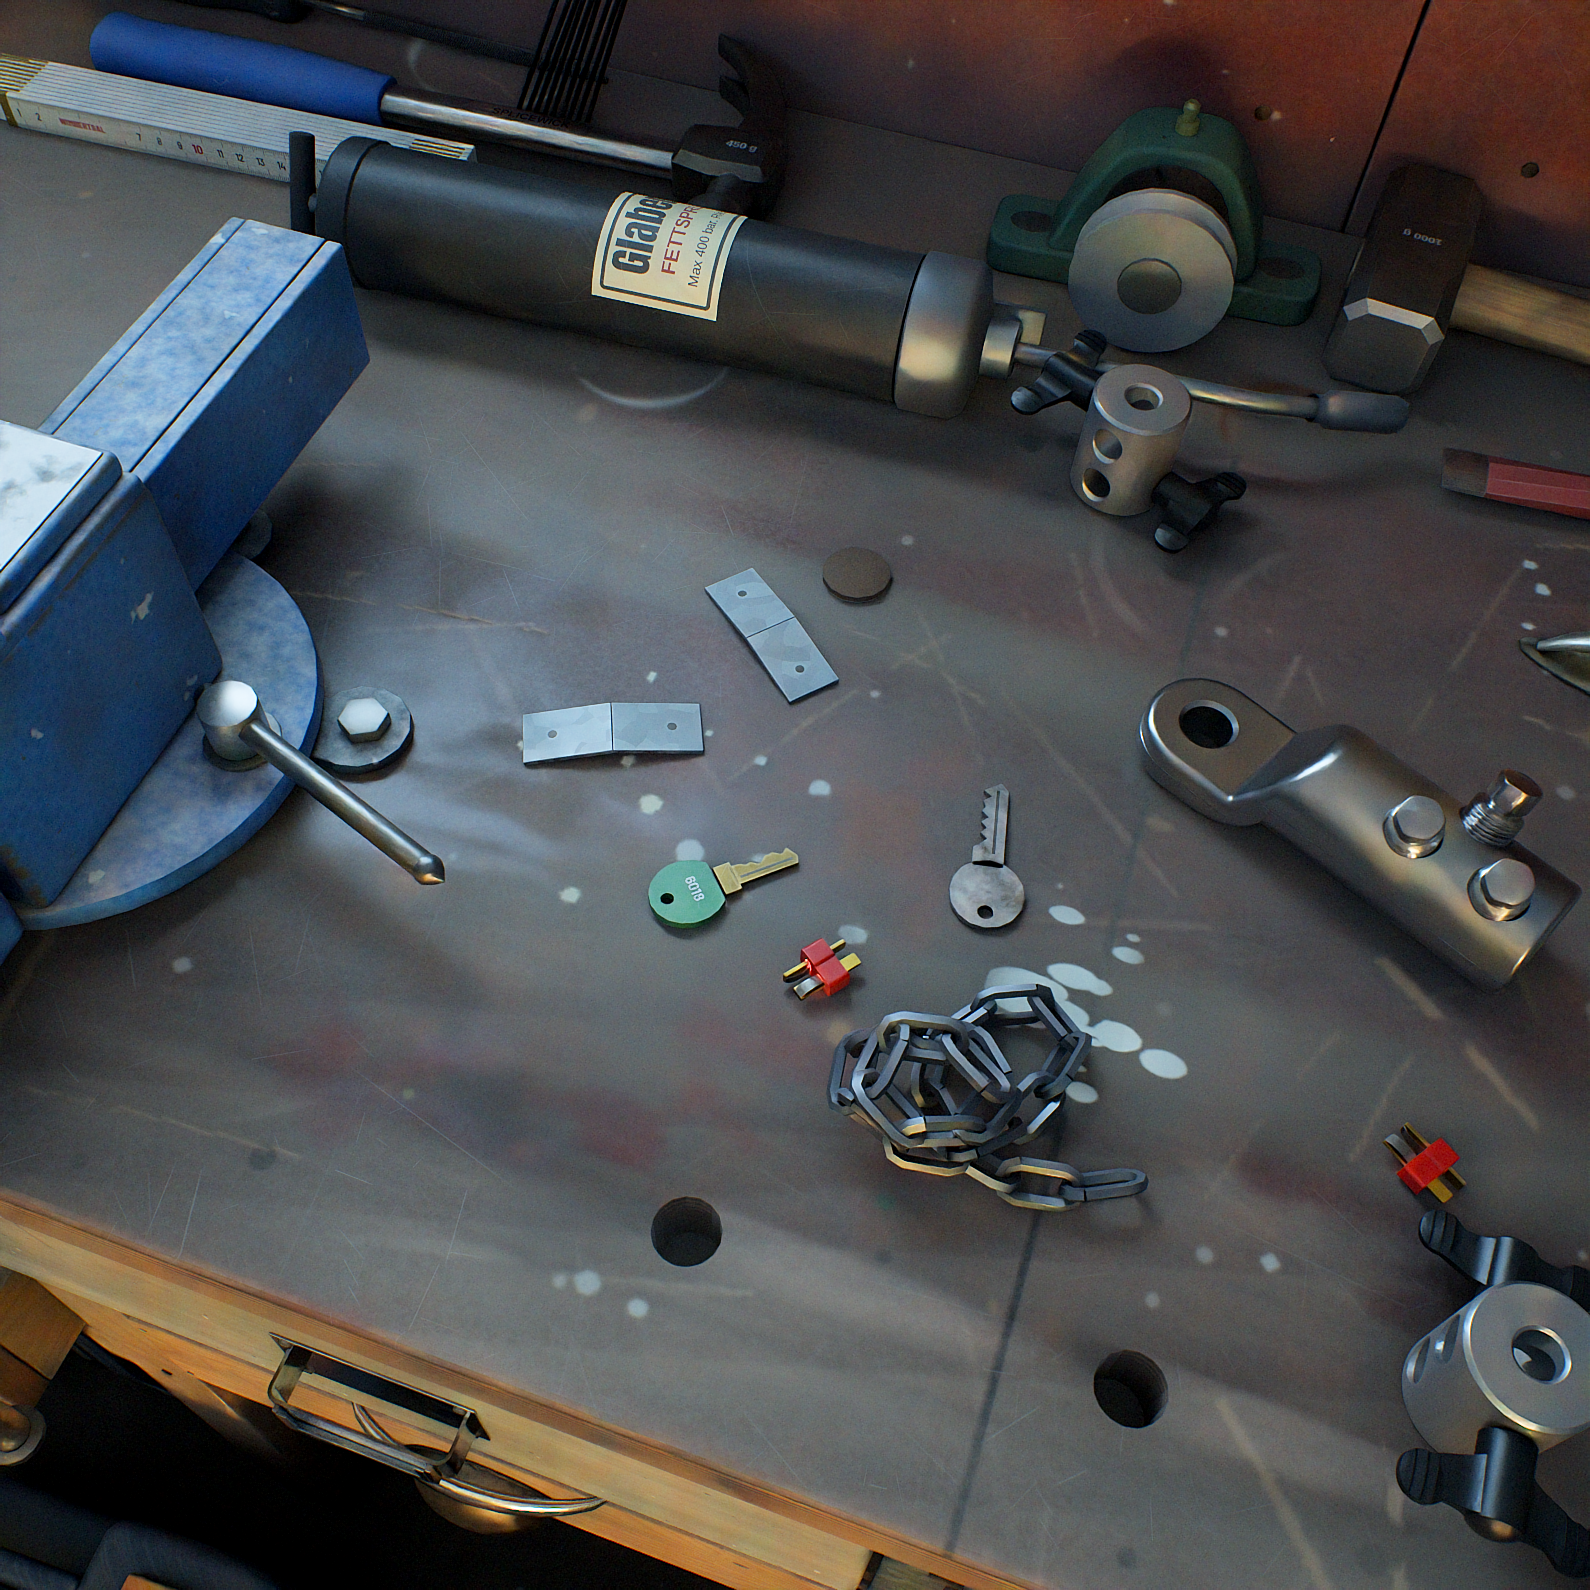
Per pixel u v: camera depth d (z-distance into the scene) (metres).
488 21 0.755
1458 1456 0.367
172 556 0.466
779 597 0.561
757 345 0.593
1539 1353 0.386
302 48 0.752
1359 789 0.467
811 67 0.718
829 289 0.578
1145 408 0.581
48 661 0.425
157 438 0.485
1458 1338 0.378
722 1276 0.422
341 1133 0.441
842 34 0.700
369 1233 0.425
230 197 0.684
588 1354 0.409
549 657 0.542
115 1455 1.204
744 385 0.625
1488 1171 0.445
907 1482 0.394
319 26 0.763
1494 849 0.457
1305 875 0.500
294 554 0.566
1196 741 0.530
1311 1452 0.400
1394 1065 0.463
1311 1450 0.401
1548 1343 0.378
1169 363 0.640
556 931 0.481
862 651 0.548
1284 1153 0.446
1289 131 0.668
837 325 0.579
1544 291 0.627
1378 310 0.603
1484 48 0.616
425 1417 0.570
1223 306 0.609
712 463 0.599
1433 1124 0.453
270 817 0.492
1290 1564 0.385
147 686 0.473
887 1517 0.389
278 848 0.495
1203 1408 0.406
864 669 0.543
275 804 0.492
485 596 0.557
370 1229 0.426
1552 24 0.601
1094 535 0.583
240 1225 0.426
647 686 0.536
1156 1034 0.467
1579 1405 0.366
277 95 0.703
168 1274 0.434
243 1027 0.459
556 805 0.507
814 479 0.596
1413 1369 0.407
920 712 0.533
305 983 0.468
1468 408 0.630
